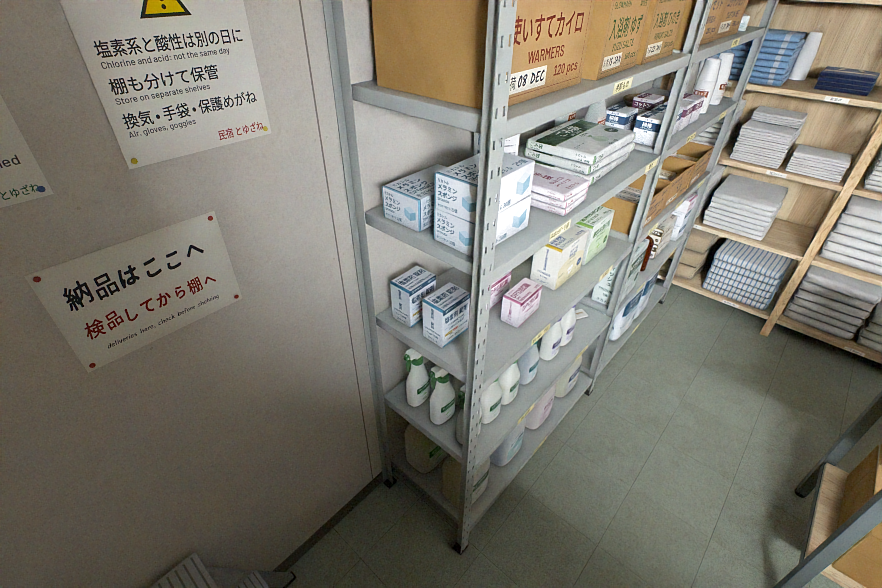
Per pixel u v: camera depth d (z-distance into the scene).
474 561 1.574
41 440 0.783
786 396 2.182
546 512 1.716
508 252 0.970
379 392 1.487
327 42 0.872
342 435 1.475
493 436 1.409
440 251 0.986
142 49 0.667
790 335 2.543
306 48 0.859
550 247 1.366
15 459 0.763
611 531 1.659
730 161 2.273
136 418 0.902
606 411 2.106
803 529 1.666
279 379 1.158
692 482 1.818
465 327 1.262
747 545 1.620
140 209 0.754
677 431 2.017
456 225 0.942
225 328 0.974
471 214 0.900
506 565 1.564
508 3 0.616
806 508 1.731
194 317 0.906
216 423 1.061
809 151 2.118
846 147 2.256
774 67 2.028
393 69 0.881
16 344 0.699
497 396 1.403
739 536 1.645
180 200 0.797
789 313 2.447
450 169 0.930
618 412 2.101
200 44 0.721
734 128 2.449
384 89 0.906
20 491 0.790
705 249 2.605
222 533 1.230
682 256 2.687
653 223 1.805
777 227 2.498
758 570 1.552
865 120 2.166
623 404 2.140
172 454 1.002
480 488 1.599
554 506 1.736
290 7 0.805
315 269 1.099
